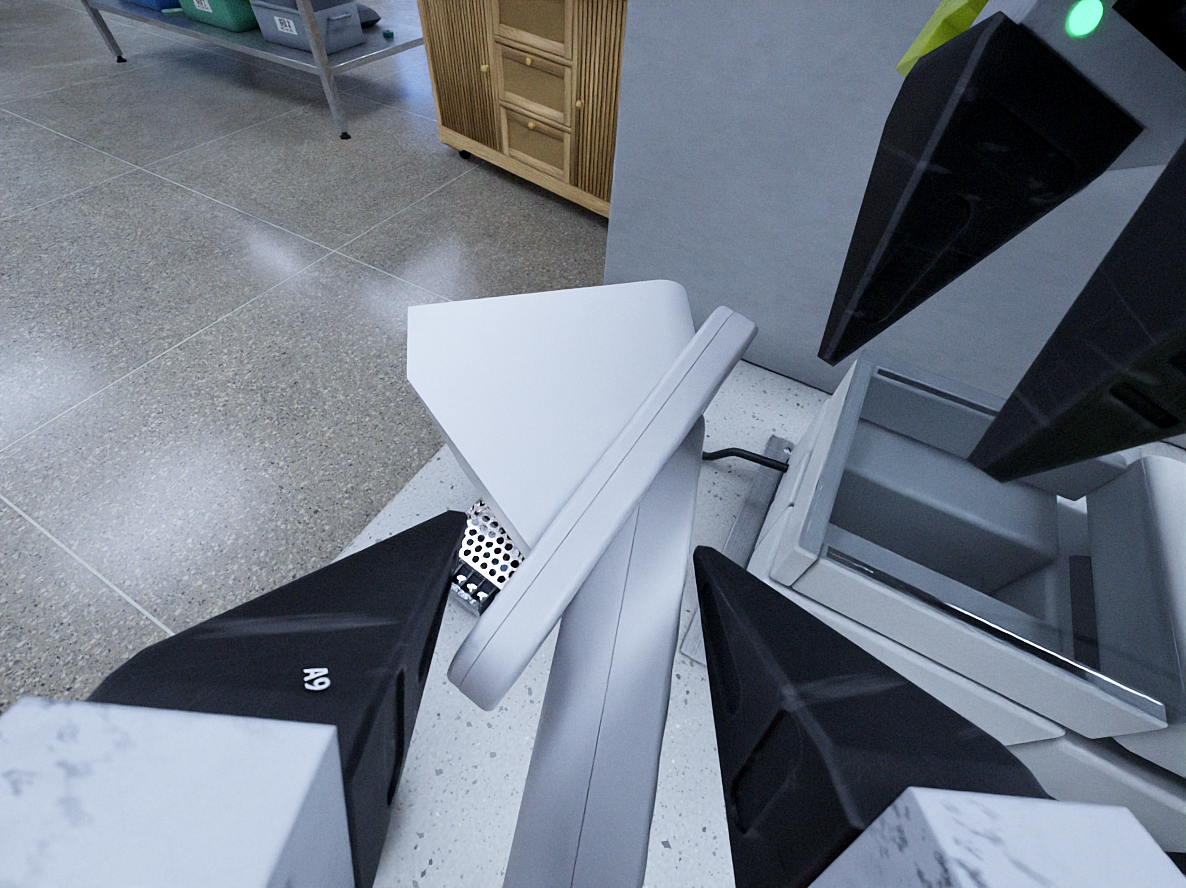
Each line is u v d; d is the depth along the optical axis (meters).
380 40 2.381
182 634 0.055
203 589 1.013
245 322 1.511
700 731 0.250
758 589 0.092
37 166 2.024
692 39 0.283
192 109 2.436
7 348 1.397
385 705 0.054
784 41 0.264
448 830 0.222
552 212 2.001
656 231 0.377
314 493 1.162
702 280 0.387
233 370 1.388
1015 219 0.092
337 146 2.267
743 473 0.349
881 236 0.096
